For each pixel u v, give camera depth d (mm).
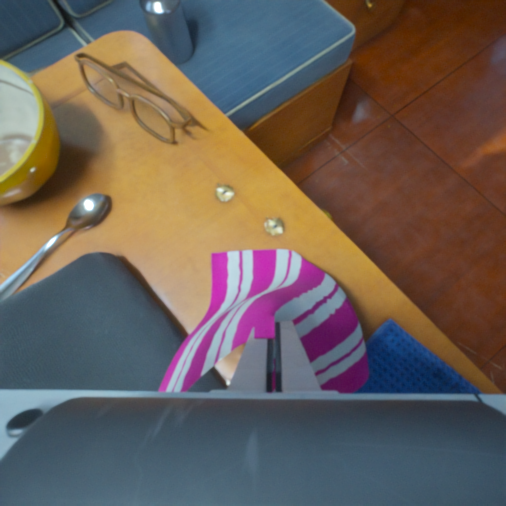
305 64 701
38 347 255
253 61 693
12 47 676
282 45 704
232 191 315
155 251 304
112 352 260
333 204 1081
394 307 292
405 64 1219
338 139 1140
